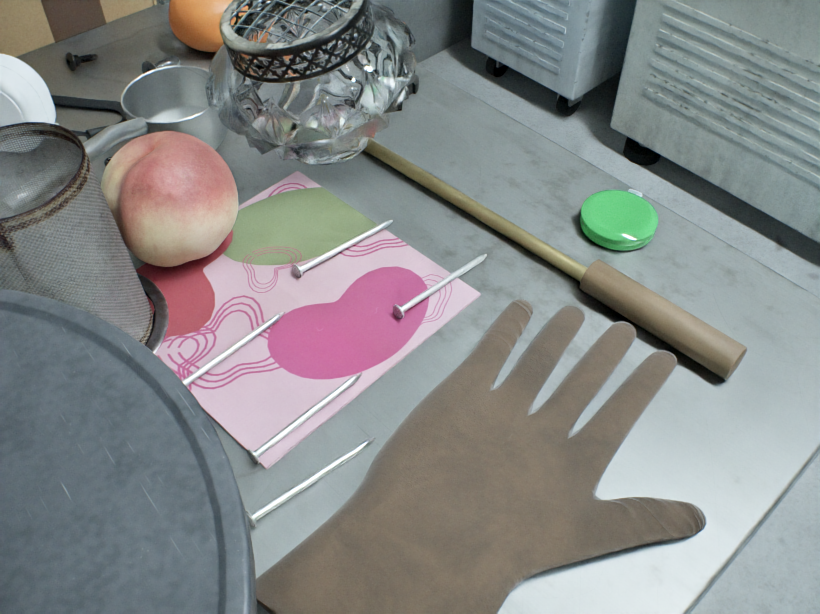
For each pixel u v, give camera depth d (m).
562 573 0.380
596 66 1.932
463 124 0.610
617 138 1.994
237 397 0.442
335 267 0.507
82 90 0.639
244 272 0.504
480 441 0.413
